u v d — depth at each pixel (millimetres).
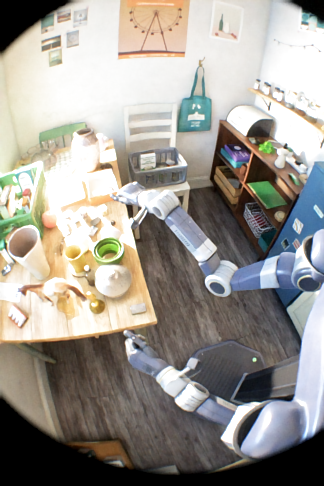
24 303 667
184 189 1631
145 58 1281
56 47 957
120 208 1045
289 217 1295
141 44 1179
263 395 601
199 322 1432
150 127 1736
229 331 1394
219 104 1752
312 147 1344
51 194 1084
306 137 1371
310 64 1050
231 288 682
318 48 905
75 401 942
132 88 1435
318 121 1210
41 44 881
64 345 1201
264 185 1728
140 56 1252
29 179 928
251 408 249
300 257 515
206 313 1481
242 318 1462
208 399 424
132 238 932
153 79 1431
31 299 685
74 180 1134
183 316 1456
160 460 722
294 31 1002
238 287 660
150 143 1847
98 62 1186
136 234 1831
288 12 923
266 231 1864
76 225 953
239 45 1345
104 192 1111
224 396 891
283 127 1573
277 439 168
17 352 817
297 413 202
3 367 615
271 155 1463
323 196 991
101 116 1518
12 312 613
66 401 925
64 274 783
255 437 187
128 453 736
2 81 891
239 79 1602
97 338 1281
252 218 1938
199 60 1396
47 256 826
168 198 664
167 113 1687
